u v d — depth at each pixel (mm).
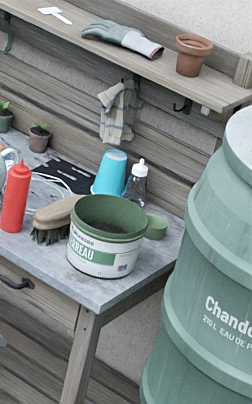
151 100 2817
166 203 2893
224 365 2266
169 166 2849
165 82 2621
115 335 3271
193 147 2798
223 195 2205
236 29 2706
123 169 2866
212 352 2281
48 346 3286
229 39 2726
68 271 2572
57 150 3061
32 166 2968
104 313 2580
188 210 2316
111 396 3144
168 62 2715
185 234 2362
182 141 2815
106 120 2837
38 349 3263
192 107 2750
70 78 3065
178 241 2780
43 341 3301
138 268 2639
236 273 2170
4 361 3187
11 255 2600
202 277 2264
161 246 2746
